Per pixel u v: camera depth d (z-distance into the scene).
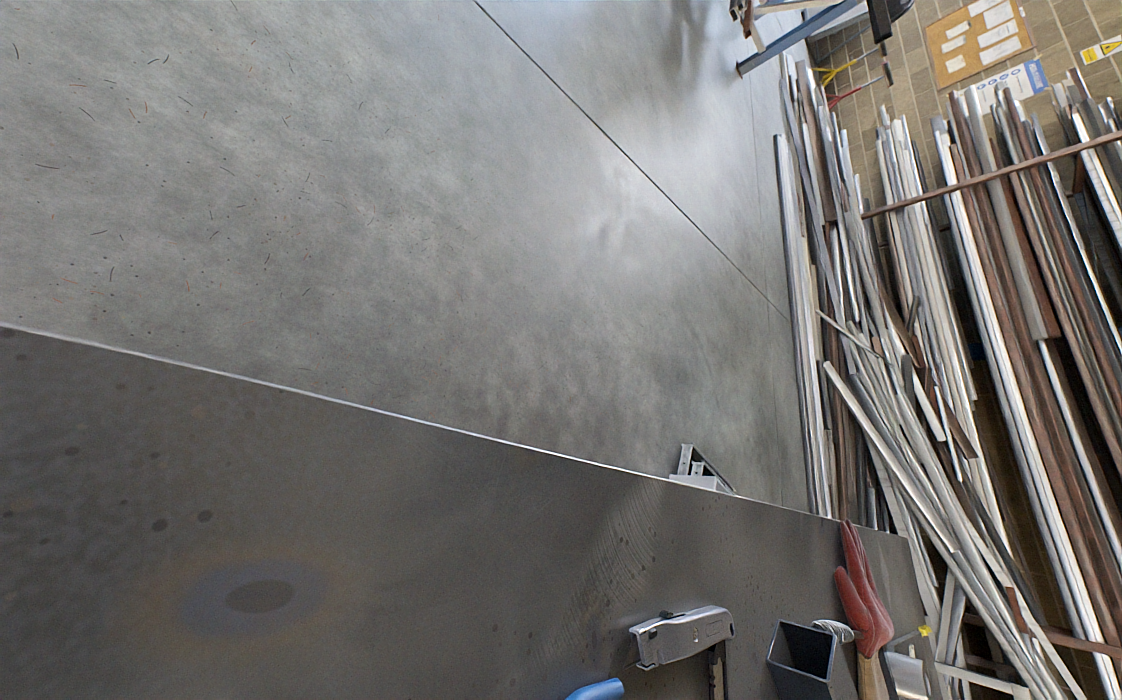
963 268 4.152
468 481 0.254
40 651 0.138
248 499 0.178
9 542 0.137
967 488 3.358
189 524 0.165
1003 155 4.641
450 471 0.247
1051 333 3.652
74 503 0.147
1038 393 3.593
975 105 4.588
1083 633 3.080
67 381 0.150
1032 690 2.527
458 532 0.243
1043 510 3.390
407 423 0.234
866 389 3.622
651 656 0.323
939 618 2.952
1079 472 3.367
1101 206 3.715
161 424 0.164
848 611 0.672
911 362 3.720
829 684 0.434
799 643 0.504
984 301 3.993
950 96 4.788
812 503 2.940
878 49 6.230
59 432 0.147
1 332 0.143
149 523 0.158
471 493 0.254
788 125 4.710
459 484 0.249
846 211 4.382
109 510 0.152
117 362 0.159
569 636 0.286
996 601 2.804
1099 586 3.138
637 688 0.323
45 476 0.144
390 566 0.213
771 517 0.559
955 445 3.912
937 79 5.783
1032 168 4.097
